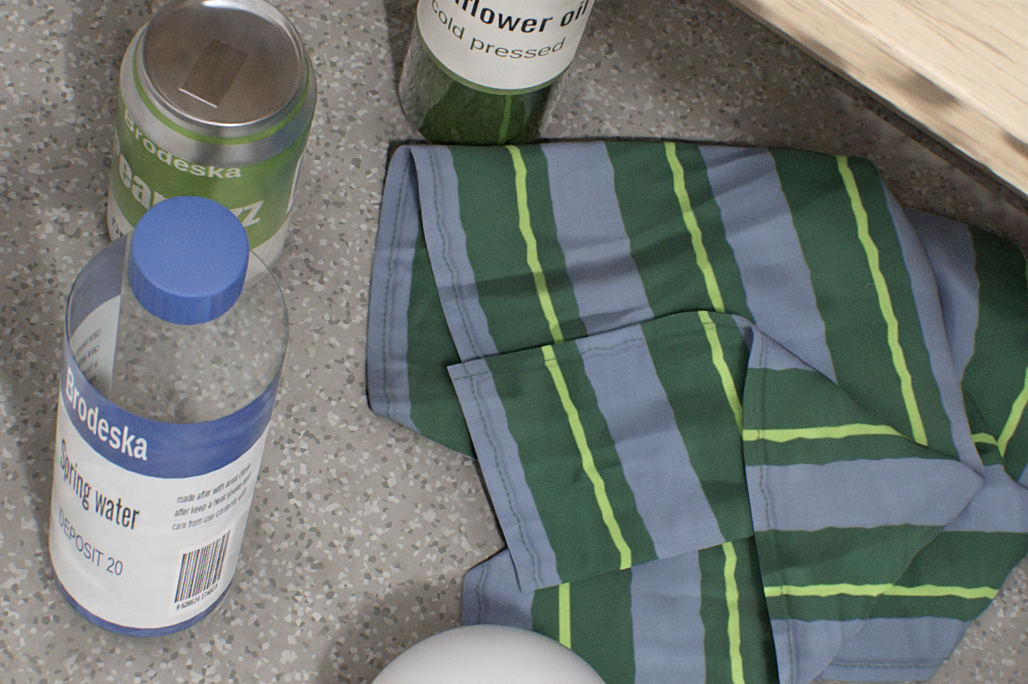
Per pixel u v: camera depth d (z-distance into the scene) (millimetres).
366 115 1011
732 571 946
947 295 1000
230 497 804
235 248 716
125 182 904
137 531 807
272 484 932
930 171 1047
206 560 840
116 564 833
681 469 953
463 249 987
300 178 993
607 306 982
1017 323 995
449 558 931
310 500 932
